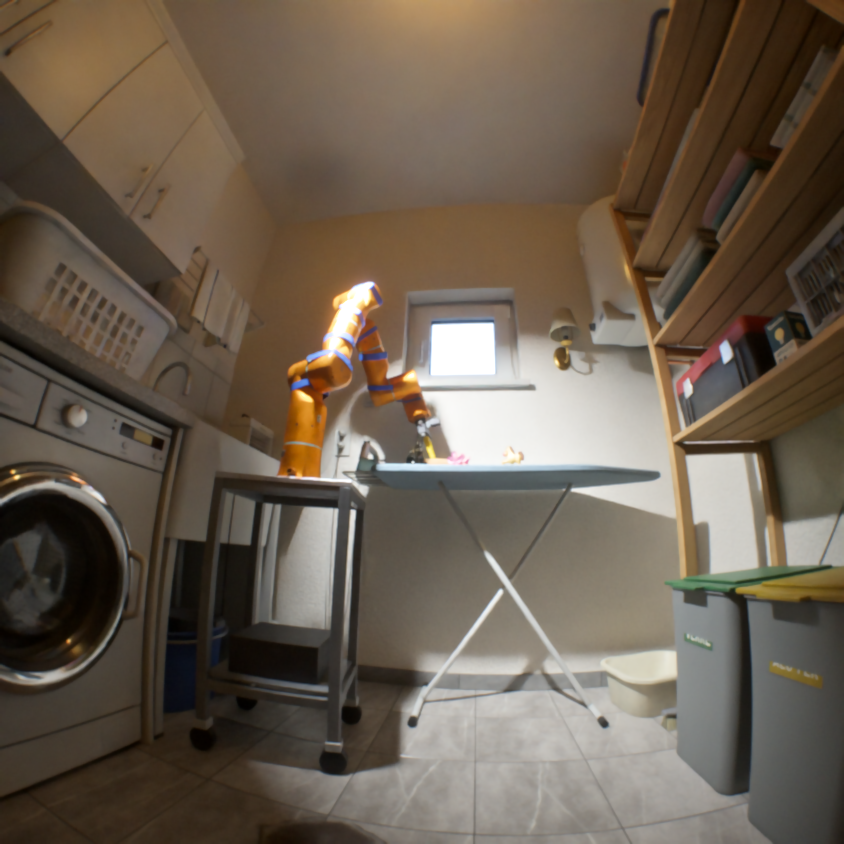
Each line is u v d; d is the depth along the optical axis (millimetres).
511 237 2060
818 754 297
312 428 1085
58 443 550
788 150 435
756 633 509
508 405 1719
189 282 1565
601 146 1688
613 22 1054
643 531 1458
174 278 1460
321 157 1853
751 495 1069
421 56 1312
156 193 940
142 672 691
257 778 621
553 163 1844
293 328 2019
